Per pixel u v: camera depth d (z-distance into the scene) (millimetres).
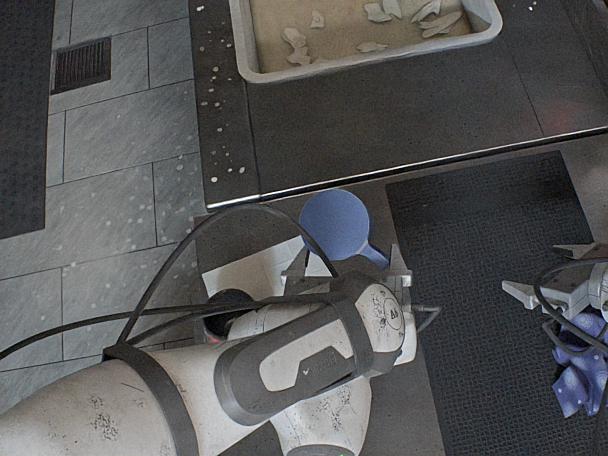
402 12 1524
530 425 999
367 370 704
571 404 979
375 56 1333
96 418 503
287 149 1269
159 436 536
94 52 2714
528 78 1275
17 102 2650
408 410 1037
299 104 1310
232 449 1044
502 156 1208
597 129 1211
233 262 1183
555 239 1124
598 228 1125
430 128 1251
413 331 872
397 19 1516
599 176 1167
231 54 1388
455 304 1098
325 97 1310
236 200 1238
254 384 591
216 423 576
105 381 538
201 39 1418
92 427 497
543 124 1226
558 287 888
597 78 1257
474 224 1155
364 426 803
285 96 1323
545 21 1332
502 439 996
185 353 596
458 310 1093
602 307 855
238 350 598
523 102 1252
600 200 1147
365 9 1532
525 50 1305
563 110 1234
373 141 1254
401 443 1017
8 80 2713
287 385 616
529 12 1347
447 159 1224
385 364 728
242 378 586
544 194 1162
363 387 821
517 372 1037
